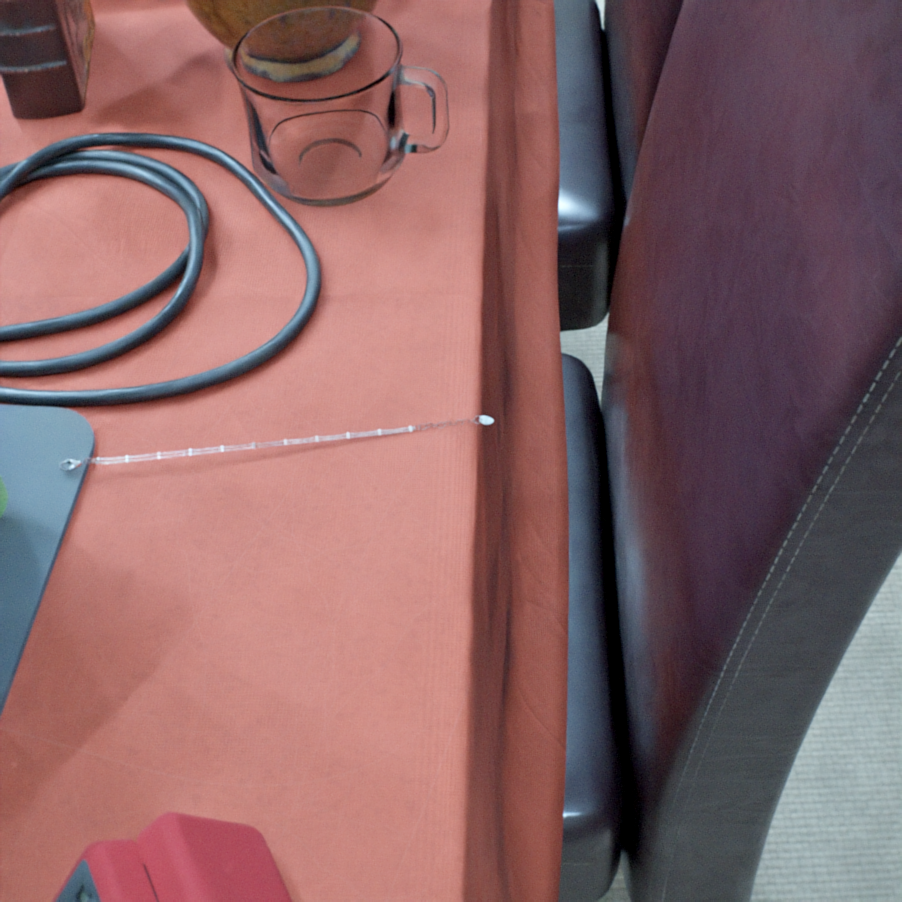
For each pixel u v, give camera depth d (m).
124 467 0.629
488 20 0.858
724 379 0.645
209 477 0.622
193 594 0.580
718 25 0.728
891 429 0.547
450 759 0.522
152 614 0.574
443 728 0.531
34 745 0.536
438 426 0.634
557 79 1.291
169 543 0.599
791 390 0.572
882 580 0.621
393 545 0.591
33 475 0.623
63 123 0.808
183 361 0.672
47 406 0.656
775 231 0.601
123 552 0.596
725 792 0.762
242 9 0.754
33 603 0.576
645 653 0.770
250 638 0.564
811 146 0.575
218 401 0.653
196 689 0.549
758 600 0.632
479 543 0.628
